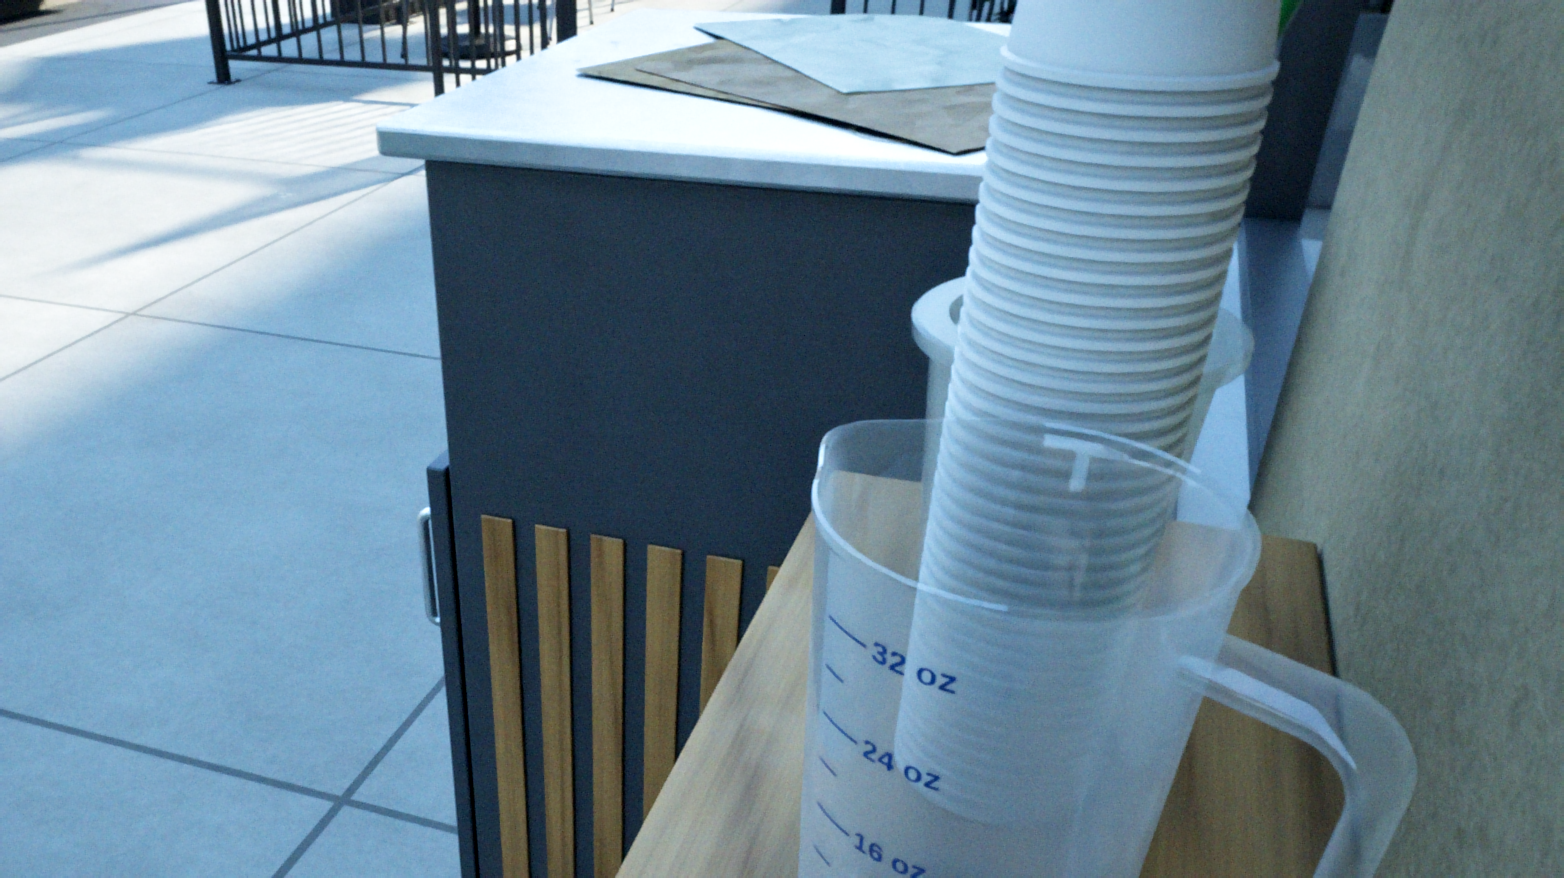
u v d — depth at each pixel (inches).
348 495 101.65
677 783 19.73
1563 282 15.07
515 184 37.34
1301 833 18.60
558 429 41.01
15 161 193.05
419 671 81.29
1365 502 22.56
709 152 34.37
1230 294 84.21
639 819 48.52
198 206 170.82
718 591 41.69
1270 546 25.37
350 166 187.10
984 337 15.74
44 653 83.88
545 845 51.20
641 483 40.88
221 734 76.35
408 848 67.84
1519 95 18.56
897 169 32.80
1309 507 27.64
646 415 39.56
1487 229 18.47
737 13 52.79
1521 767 13.26
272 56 233.22
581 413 40.39
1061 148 14.07
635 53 45.79
